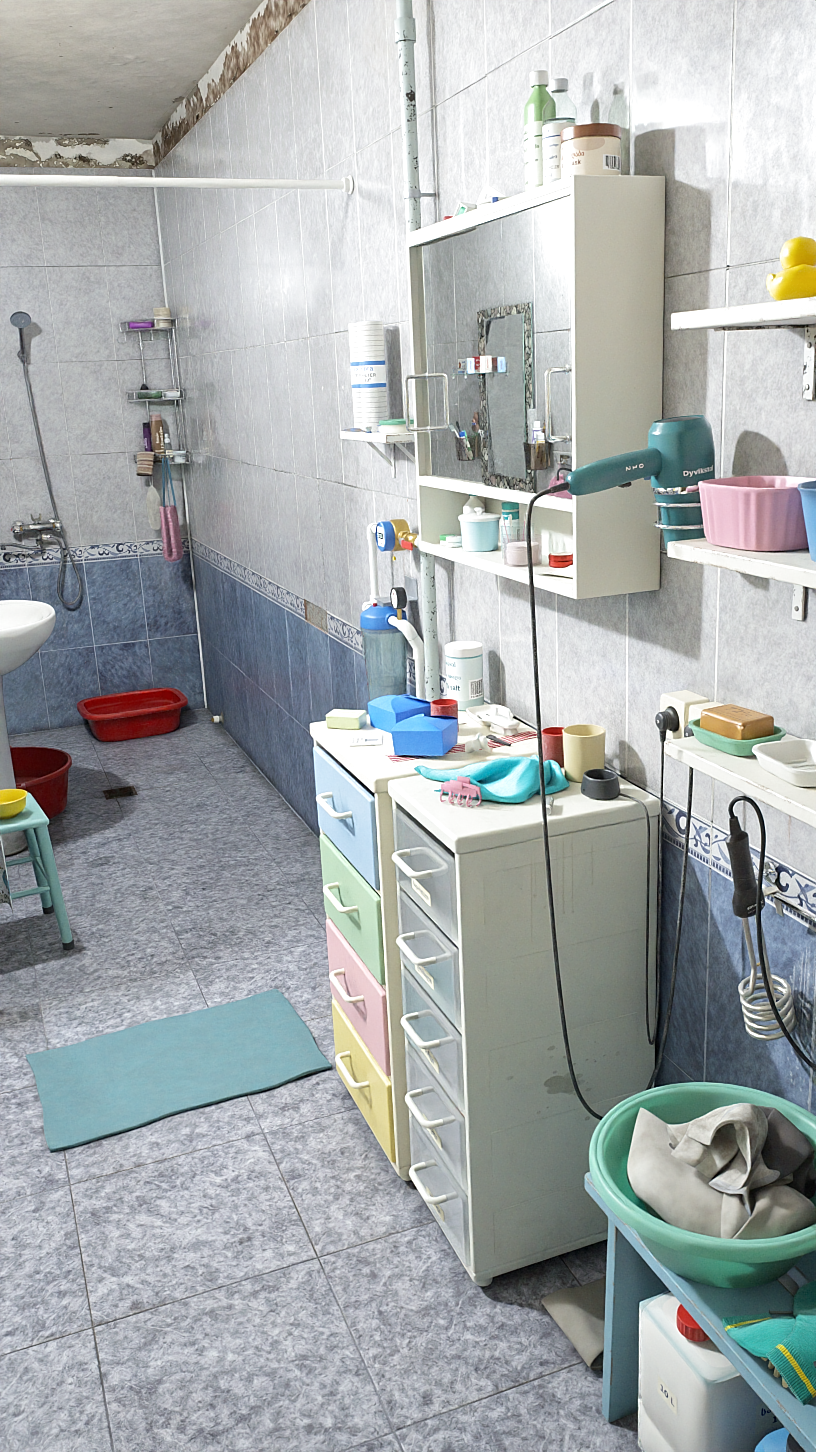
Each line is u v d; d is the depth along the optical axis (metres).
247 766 4.953
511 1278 2.079
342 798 2.274
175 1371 1.915
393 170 2.625
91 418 5.323
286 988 3.111
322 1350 1.943
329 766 2.329
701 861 1.854
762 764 1.452
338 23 2.810
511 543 2.078
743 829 1.735
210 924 3.502
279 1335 1.977
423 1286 2.069
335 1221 2.240
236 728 5.227
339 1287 2.076
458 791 1.921
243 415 4.265
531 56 1.989
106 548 5.488
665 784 1.922
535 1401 1.828
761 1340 1.365
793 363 1.490
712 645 1.743
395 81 2.541
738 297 1.573
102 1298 2.075
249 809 4.451
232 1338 1.975
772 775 1.441
